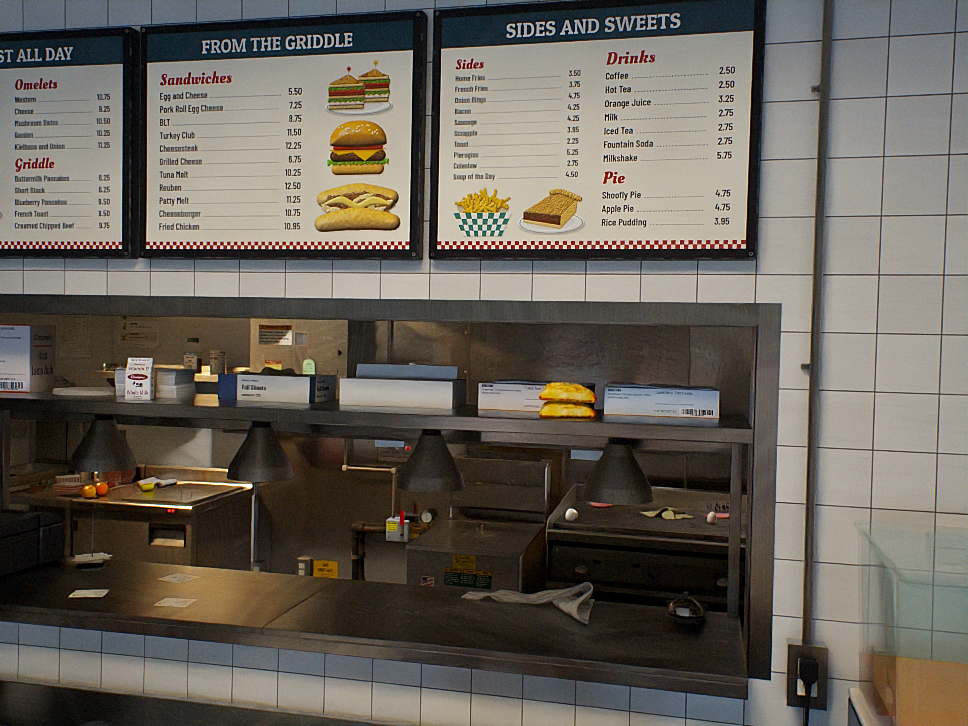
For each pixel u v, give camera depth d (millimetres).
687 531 4064
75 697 2071
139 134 2043
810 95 1722
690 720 1798
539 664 1804
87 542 4913
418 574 4119
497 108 1823
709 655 1831
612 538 3992
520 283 1857
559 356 4996
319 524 5344
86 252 2045
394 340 5213
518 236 1818
